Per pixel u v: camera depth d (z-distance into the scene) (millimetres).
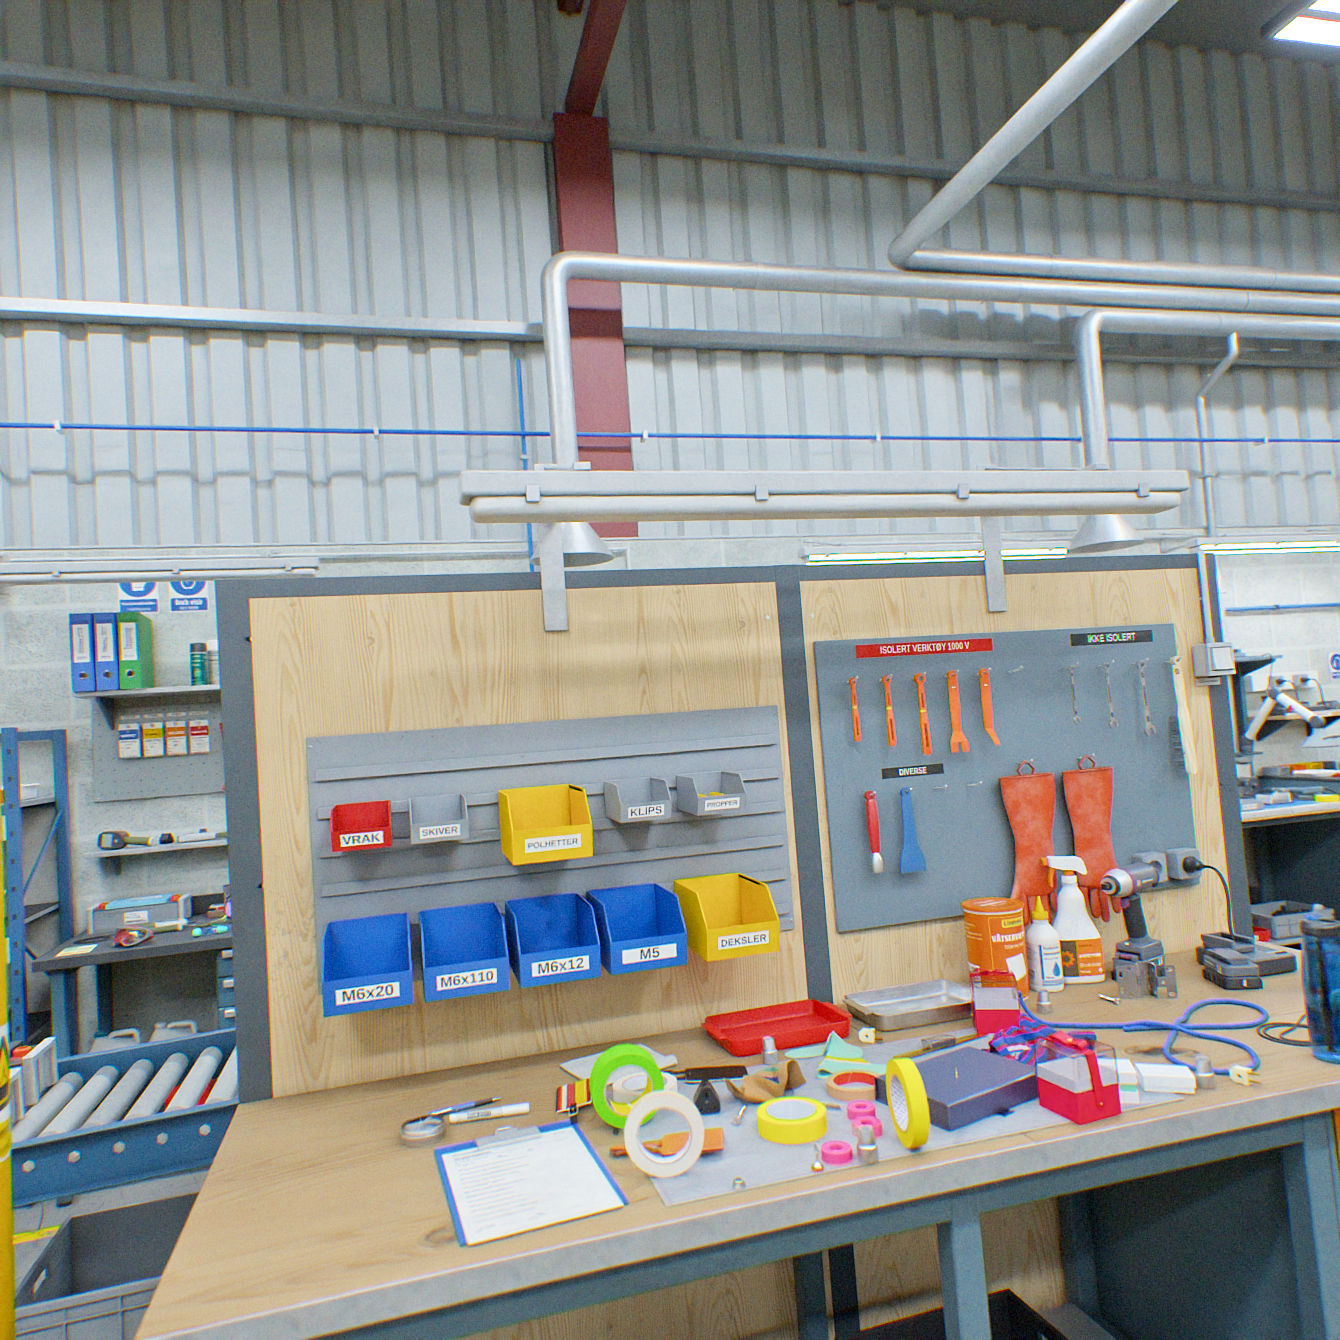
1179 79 6263
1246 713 5848
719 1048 1966
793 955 2184
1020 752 2358
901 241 4925
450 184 4974
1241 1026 1879
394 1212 1384
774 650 2221
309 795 1928
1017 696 2367
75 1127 2050
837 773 2226
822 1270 2072
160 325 4534
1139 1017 1980
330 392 4724
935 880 2274
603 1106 1599
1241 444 6229
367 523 4748
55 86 4454
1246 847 5855
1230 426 6180
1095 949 2235
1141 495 2021
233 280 4640
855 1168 1413
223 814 4368
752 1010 2096
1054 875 2315
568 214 4988
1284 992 2081
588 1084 1776
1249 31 6202
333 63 4834
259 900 1896
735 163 5427
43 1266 2101
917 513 1915
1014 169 5757
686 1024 2108
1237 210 6306
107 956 3576
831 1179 1385
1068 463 5886
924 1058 1827
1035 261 5298
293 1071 1894
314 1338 1224
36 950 4106
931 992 2210
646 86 5308
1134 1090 1569
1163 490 2048
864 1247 2182
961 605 2359
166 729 4287
